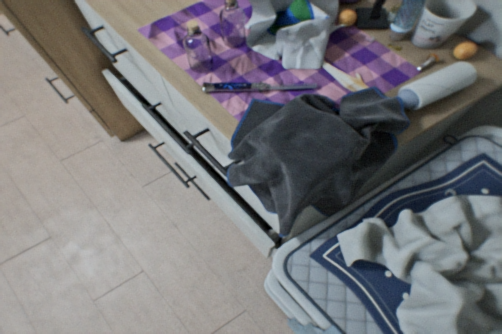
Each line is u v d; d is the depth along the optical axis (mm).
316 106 529
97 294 1222
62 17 920
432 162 593
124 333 1165
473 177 578
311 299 499
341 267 517
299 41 577
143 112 1014
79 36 988
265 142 478
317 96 554
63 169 1445
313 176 455
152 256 1276
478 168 585
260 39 634
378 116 505
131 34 660
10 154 1482
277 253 536
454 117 700
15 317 1197
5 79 1664
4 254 1293
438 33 585
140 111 1016
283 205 517
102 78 1154
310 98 530
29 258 1284
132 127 1455
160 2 697
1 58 1723
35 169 1447
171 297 1211
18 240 1315
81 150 1484
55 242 1308
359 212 556
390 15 656
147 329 1169
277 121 485
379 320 485
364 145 482
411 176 582
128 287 1229
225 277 1237
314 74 607
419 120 560
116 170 1438
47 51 973
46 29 923
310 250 531
